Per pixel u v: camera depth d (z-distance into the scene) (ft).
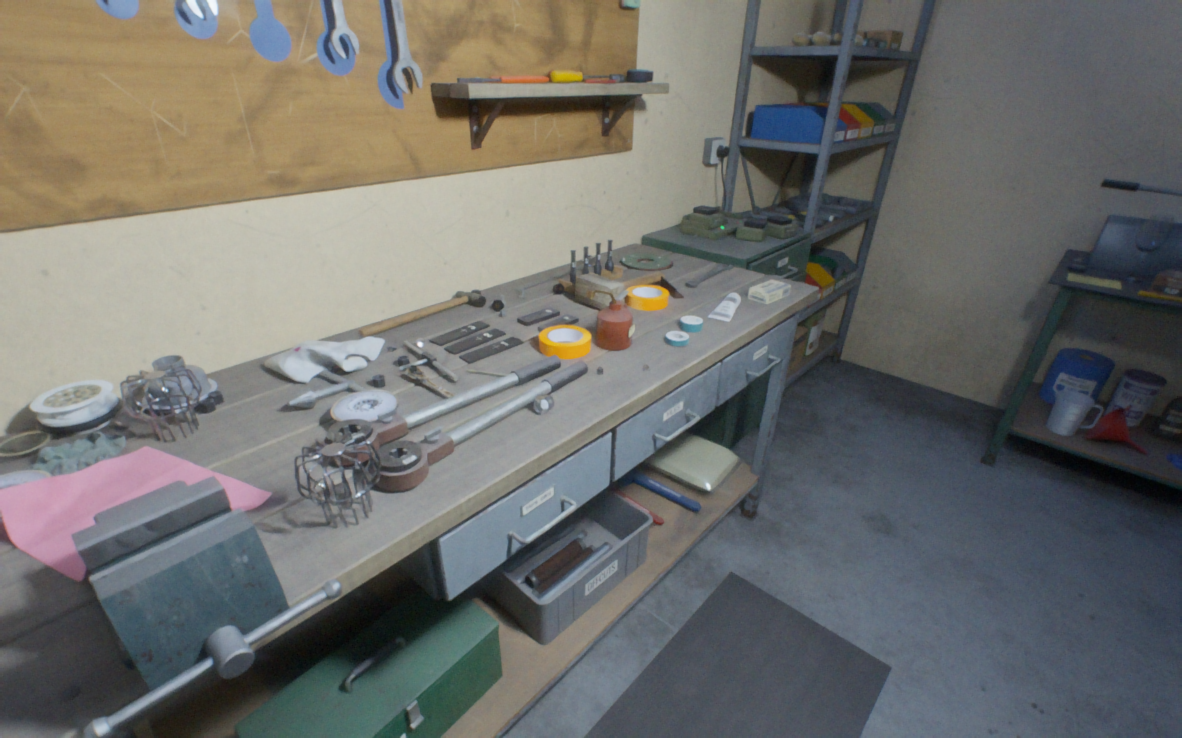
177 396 3.149
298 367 3.651
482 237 5.097
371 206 4.230
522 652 4.435
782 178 9.199
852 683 4.927
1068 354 7.795
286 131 3.585
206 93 3.218
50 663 1.914
